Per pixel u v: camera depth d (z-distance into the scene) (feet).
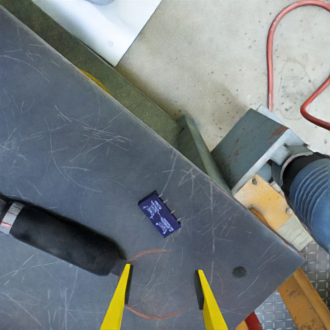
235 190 1.995
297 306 2.691
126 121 1.094
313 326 2.456
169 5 3.741
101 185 1.148
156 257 1.219
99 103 1.078
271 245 1.212
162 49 3.857
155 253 1.215
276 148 1.934
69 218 1.177
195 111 4.040
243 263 1.229
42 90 1.066
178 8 3.750
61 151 1.116
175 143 3.464
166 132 3.434
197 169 1.143
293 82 3.967
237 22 3.793
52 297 1.256
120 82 3.304
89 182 1.145
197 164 2.230
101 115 1.088
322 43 3.860
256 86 3.974
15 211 1.081
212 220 1.185
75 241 1.100
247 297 1.266
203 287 0.635
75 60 3.247
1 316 1.274
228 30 3.814
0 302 1.259
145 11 3.714
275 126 2.072
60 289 1.248
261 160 1.951
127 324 1.290
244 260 1.226
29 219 1.081
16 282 1.238
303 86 3.980
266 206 4.337
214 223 1.188
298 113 4.060
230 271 1.237
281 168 2.088
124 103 3.356
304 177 1.717
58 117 1.088
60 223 1.120
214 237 1.202
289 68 3.926
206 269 1.234
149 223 1.185
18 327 1.288
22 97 1.071
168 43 3.841
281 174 2.094
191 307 1.274
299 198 1.691
